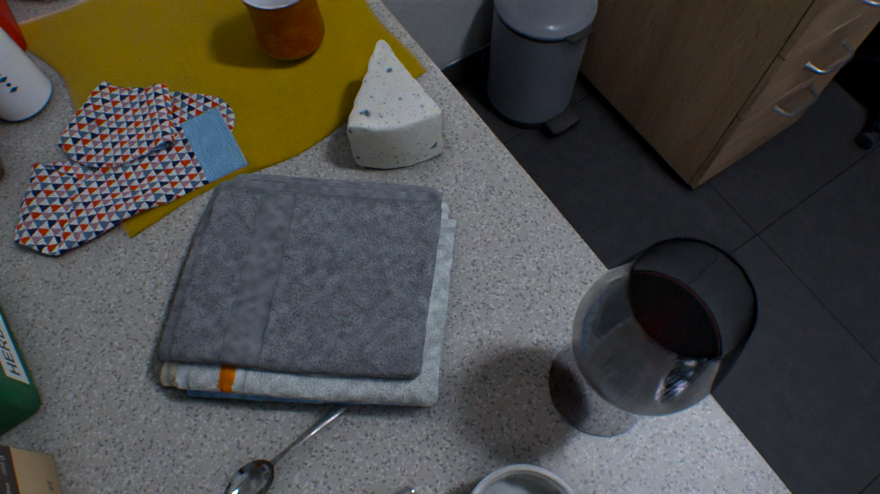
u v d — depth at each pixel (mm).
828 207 1611
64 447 487
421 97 553
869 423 1369
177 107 628
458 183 594
